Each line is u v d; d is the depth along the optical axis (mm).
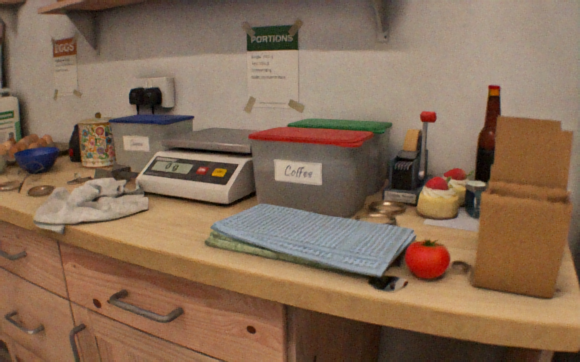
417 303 508
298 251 617
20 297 987
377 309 528
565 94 860
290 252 617
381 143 1079
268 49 1159
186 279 694
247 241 664
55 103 1602
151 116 1206
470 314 478
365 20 1032
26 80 1672
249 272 604
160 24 1301
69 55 1513
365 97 1073
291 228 687
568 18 817
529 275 493
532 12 855
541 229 475
